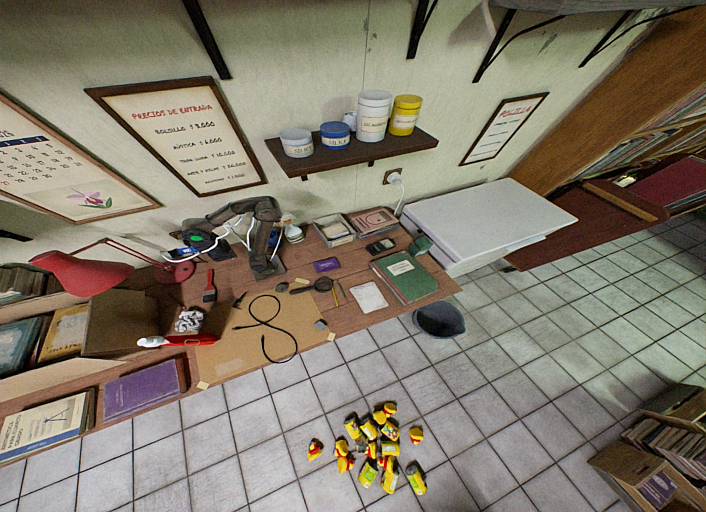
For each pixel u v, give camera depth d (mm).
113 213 624
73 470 1115
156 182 593
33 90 366
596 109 901
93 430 608
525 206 1078
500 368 1399
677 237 2050
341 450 1113
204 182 636
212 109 475
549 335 1521
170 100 435
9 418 599
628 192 967
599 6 417
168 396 627
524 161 1231
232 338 752
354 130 609
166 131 483
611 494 1078
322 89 524
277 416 1249
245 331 766
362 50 479
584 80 818
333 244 958
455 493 1076
